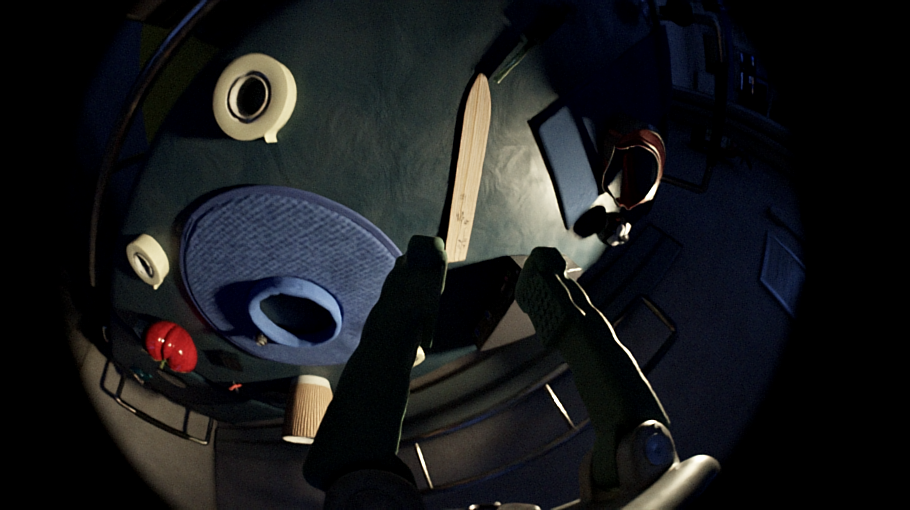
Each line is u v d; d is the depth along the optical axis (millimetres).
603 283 465
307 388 250
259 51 77
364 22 91
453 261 226
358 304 208
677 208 453
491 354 508
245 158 111
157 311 122
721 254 254
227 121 81
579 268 259
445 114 144
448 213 192
